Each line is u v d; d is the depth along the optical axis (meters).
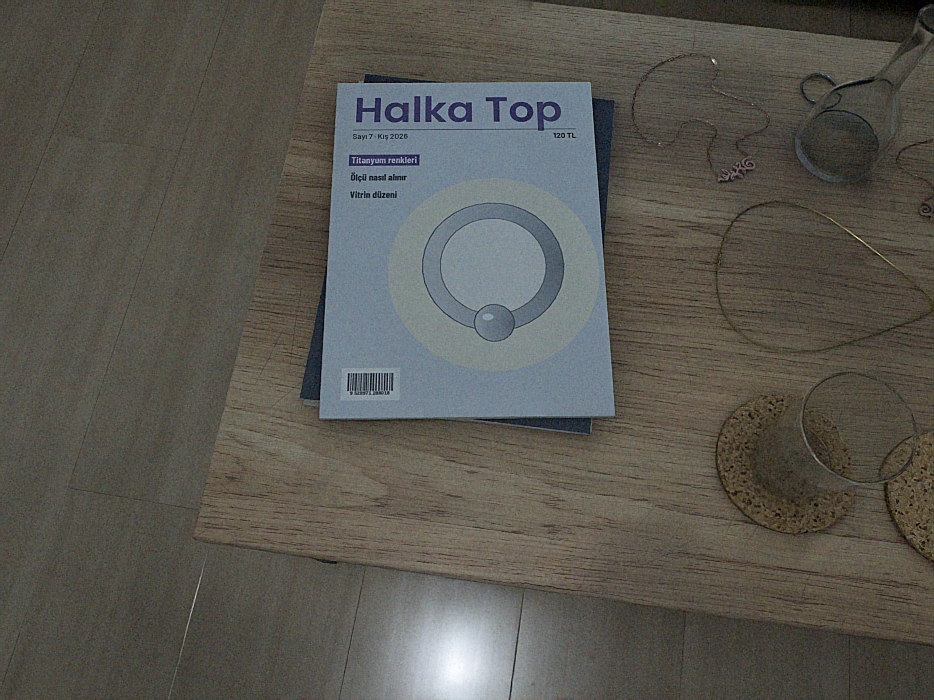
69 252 1.078
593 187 0.615
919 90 0.669
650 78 0.671
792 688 0.899
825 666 0.906
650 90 0.667
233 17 1.213
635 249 0.617
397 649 0.911
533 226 0.604
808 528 0.540
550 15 0.693
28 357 1.027
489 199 0.611
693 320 0.598
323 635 0.915
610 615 0.924
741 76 0.673
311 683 0.898
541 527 0.546
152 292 1.059
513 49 0.681
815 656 0.910
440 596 0.930
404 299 0.583
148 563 0.941
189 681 0.898
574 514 0.549
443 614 0.924
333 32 0.686
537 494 0.553
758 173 0.641
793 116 0.659
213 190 1.111
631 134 0.653
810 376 0.583
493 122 0.635
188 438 0.992
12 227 1.090
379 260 0.594
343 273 0.590
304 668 0.903
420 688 0.897
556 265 0.593
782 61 0.678
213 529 0.544
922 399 0.578
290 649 0.910
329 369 0.565
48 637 0.913
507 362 0.567
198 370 1.022
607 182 0.624
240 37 1.200
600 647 0.912
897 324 0.597
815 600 0.530
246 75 1.177
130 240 1.085
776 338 0.593
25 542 0.949
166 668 0.903
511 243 0.599
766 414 0.567
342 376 0.563
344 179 0.617
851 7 1.224
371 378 0.562
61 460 0.982
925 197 0.634
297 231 0.621
